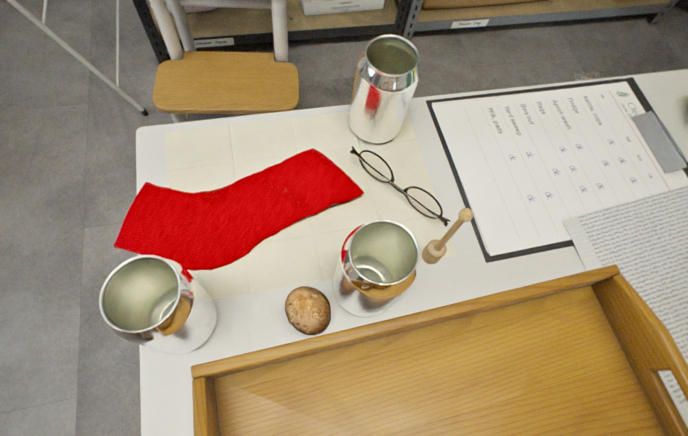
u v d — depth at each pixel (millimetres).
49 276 1110
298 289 386
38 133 1285
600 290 425
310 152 466
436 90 1521
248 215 437
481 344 400
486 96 542
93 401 999
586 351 408
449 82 1544
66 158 1260
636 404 391
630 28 1777
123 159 1277
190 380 370
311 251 432
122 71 1416
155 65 1441
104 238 1168
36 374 1011
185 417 357
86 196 1215
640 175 511
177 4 1161
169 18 1052
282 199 442
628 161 518
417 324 368
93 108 1343
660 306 444
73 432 969
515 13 1593
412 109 524
